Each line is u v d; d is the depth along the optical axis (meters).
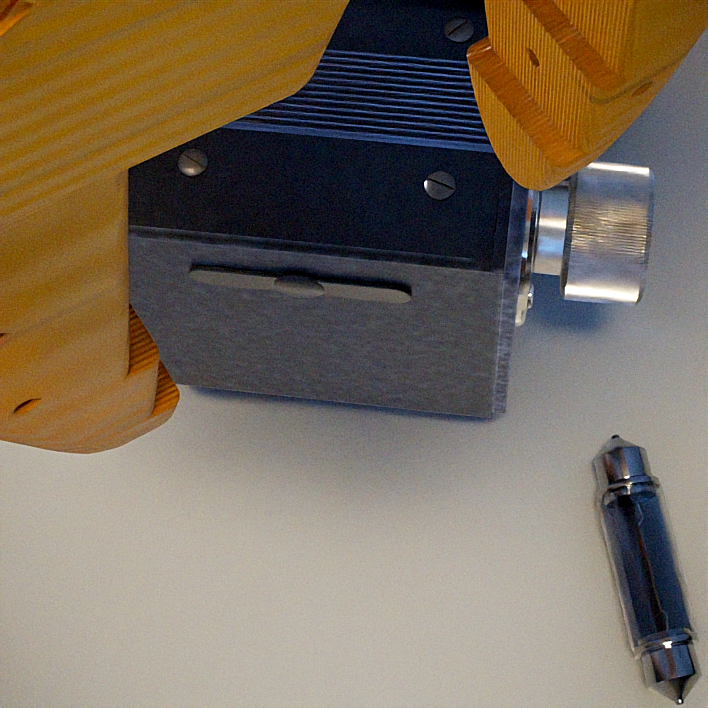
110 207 0.074
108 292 0.082
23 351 0.082
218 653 0.192
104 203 0.073
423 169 0.154
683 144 0.214
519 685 0.188
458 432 0.201
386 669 0.190
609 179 0.169
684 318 0.204
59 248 0.075
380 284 0.153
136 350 0.095
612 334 0.204
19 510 0.201
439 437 0.201
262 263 0.152
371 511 0.198
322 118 0.156
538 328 0.205
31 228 0.071
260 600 0.194
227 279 0.156
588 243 0.168
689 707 0.186
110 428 0.100
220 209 0.153
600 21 0.096
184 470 0.201
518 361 0.204
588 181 0.169
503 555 0.195
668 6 0.092
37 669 0.193
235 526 0.198
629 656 0.189
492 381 0.176
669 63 0.100
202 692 0.191
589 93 0.100
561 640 0.190
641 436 0.199
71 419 0.095
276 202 0.153
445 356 0.170
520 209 0.149
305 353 0.175
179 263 0.155
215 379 0.188
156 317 0.170
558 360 0.204
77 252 0.076
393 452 0.200
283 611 0.194
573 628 0.191
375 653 0.191
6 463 0.203
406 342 0.168
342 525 0.197
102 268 0.079
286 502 0.199
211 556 0.197
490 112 0.114
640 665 0.188
